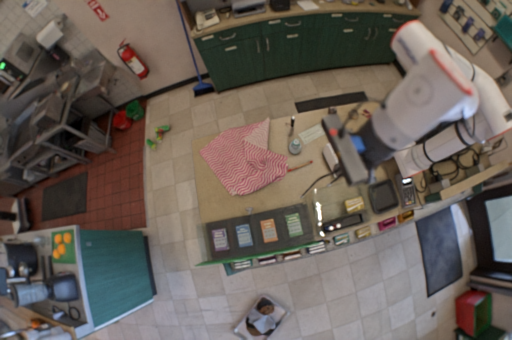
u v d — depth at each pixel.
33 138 1.378
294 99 2.068
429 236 1.472
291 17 1.339
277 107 2.065
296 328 1.446
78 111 2.073
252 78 2.034
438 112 0.168
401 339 1.223
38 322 0.661
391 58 1.897
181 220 1.863
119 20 1.227
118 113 2.173
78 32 1.133
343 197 0.856
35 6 0.674
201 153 1.005
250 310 1.499
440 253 1.397
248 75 1.976
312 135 0.955
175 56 1.854
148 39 1.539
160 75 2.052
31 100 1.489
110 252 1.270
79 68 1.413
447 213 1.490
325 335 1.385
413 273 1.410
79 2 0.891
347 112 0.967
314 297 1.512
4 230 2.306
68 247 0.955
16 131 1.553
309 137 0.954
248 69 1.887
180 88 2.335
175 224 1.859
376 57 1.883
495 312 0.763
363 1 1.259
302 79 2.132
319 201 0.866
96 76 1.628
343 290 1.491
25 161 1.605
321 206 0.859
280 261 1.015
